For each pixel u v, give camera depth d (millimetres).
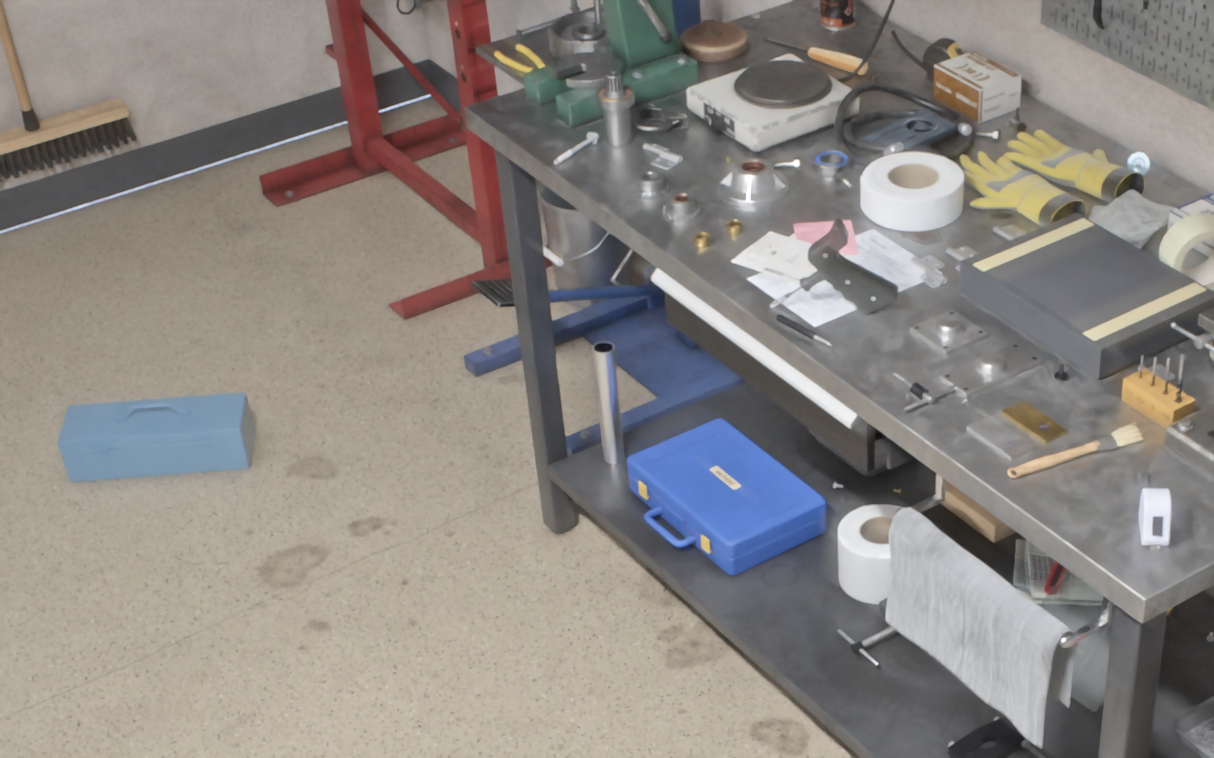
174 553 4011
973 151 3339
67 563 3991
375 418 4354
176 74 5034
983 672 2723
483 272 4709
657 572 3699
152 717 3655
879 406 2790
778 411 4043
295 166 5100
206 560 3994
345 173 5162
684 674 3728
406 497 4142
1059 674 2647
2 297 4740
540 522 4075
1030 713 2670
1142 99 3282
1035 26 3419
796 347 2904
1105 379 2834
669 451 3815
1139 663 2604
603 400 3822
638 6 3421
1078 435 2734
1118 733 2696
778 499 3702
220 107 5151
